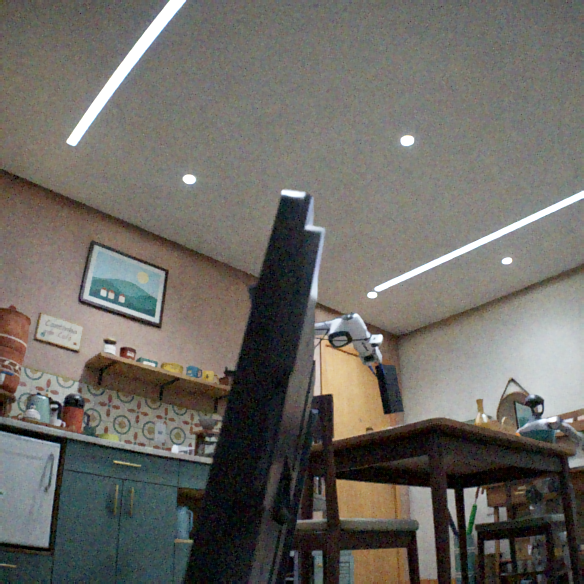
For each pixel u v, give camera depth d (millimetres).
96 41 2221
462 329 4820
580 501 3455
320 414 1396
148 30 2187
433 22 2159
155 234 3724
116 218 3532
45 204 3172
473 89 2503
